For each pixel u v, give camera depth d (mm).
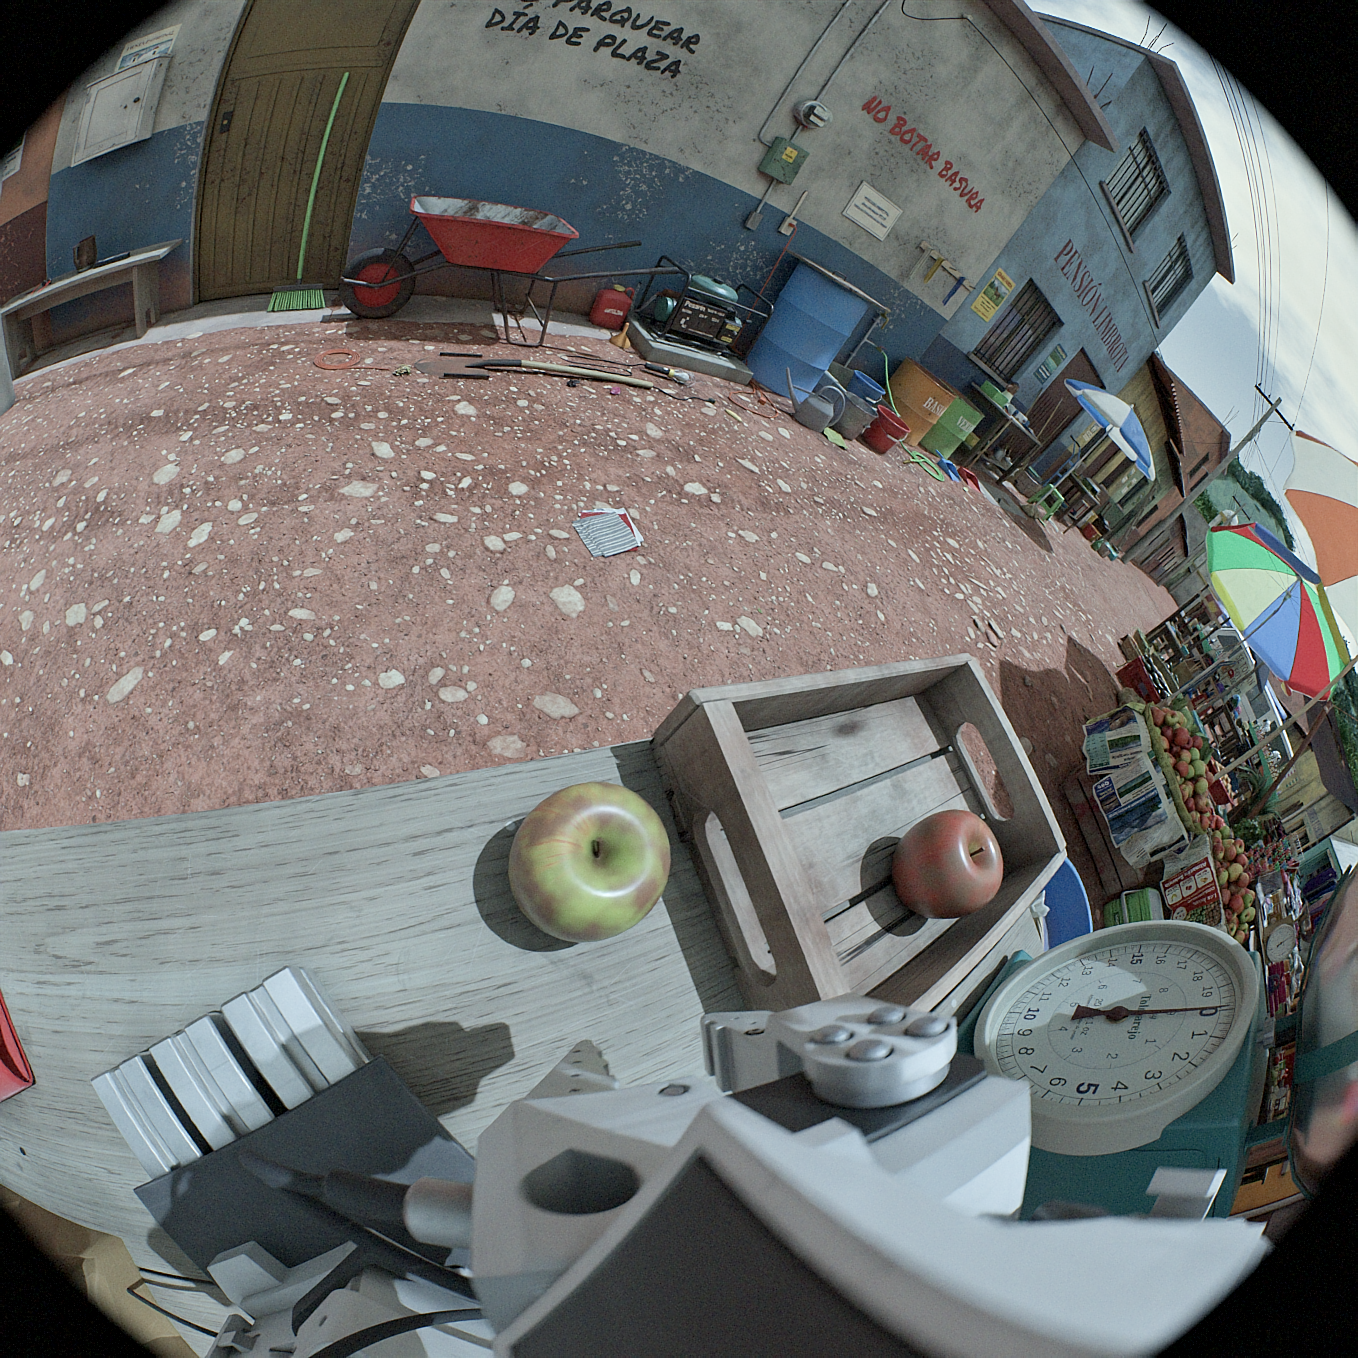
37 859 117
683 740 279
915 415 3451
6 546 586
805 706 334
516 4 699
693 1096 53
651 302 2593
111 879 143
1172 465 7194
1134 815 1428
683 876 280
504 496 1435
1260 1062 84
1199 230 1662
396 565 1153
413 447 1399
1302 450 896
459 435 1510
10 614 558
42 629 613
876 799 355
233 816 195
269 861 194
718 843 283
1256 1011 104
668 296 2422
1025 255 2530
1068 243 2350
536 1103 53
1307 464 932
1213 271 2168
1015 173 1791
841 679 319
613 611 1350
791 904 218
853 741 378
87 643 681
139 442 961
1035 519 4968
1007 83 1045
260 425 1197
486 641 1147
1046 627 2931
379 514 1212
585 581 1370
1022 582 3159
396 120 1109
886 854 332
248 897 180
